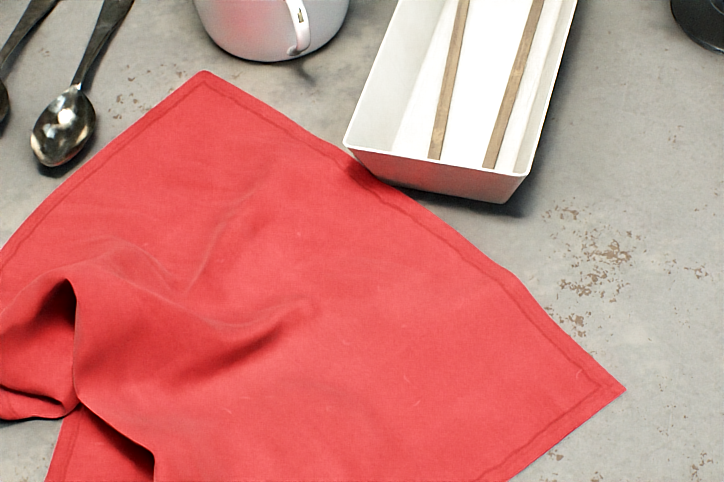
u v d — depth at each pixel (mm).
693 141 697
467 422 603
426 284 647
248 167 696
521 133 703
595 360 620
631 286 644
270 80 739
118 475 596
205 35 763
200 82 739
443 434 600
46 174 707
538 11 752
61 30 773
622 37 745
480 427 601
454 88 726
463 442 597
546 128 707
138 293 605
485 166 686
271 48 732
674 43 740
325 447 590
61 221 685
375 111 688
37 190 700
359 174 686
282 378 620
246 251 659
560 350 623
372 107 685
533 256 658
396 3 770
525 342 627
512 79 722
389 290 641
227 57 751
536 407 606
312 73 740
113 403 600
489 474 587
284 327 634
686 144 696
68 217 687
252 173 692
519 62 729
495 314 634
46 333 618
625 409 604
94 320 594
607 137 701
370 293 641
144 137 716
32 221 686
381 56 696
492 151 692
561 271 652
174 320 607
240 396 617
